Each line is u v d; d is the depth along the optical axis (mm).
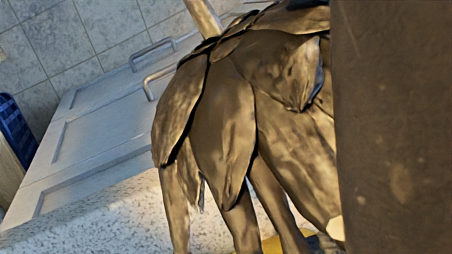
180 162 116
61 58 1076
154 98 571
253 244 99
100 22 1041
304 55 92
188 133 111
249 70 100
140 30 1051
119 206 247
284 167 94
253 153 100
